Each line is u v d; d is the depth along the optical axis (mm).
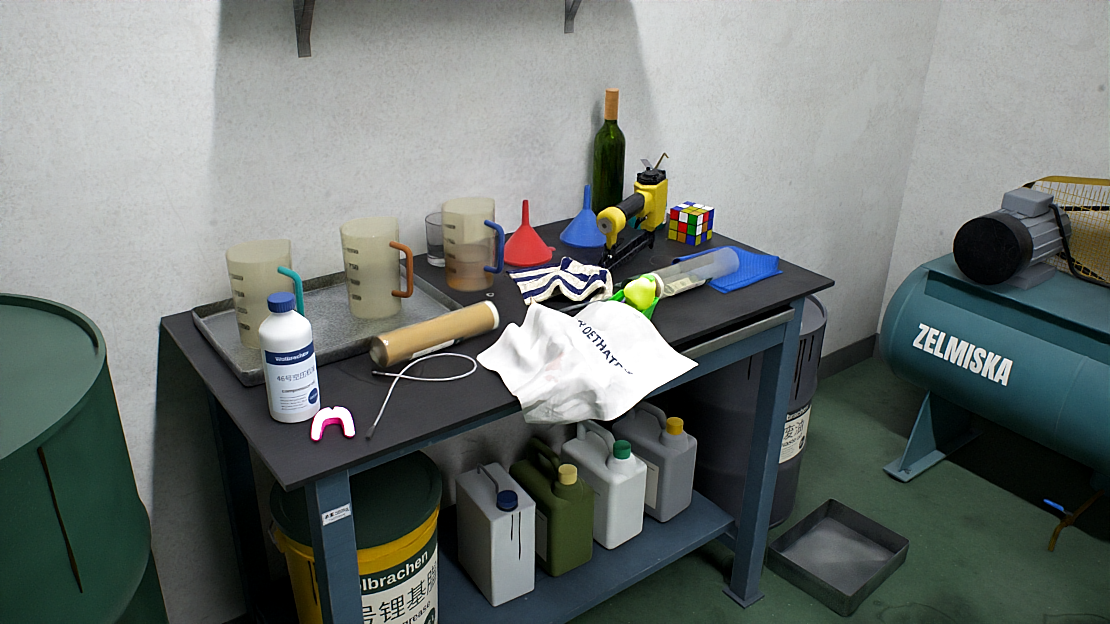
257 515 1738
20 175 1333
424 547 1561
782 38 2308
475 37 1740
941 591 2141
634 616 2049
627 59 2004
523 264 1788
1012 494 2501
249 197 1572
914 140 2899
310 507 1232
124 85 1379
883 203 2920
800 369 2136
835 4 2393
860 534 2320
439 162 1793
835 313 2982
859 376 3110
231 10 1438
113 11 1332
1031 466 2629
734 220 2458
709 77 2191
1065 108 2491
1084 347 2101
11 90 1286
